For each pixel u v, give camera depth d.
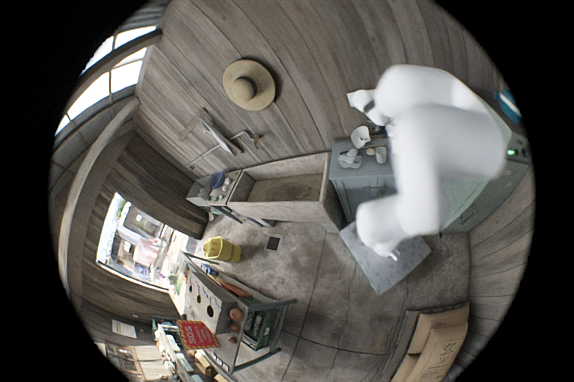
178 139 1.431
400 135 0.092
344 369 0.593
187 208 2.554
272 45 0.487
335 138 1.049
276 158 1.466
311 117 0.936
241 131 1.209
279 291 1.442
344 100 0.737
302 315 1.171
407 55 0.294
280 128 1.096
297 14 0.279
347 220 1.427
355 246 0.580
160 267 3.550
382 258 0.490
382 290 0.418
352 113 0.804
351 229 0.631
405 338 0.497
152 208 1.849
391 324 0.716
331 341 0.874
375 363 0.505
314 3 0.196
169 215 2.175
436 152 0.068
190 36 0.326
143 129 1.294
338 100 0.751
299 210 1.105
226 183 1.676
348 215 1.315
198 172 2.228
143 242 2.927
